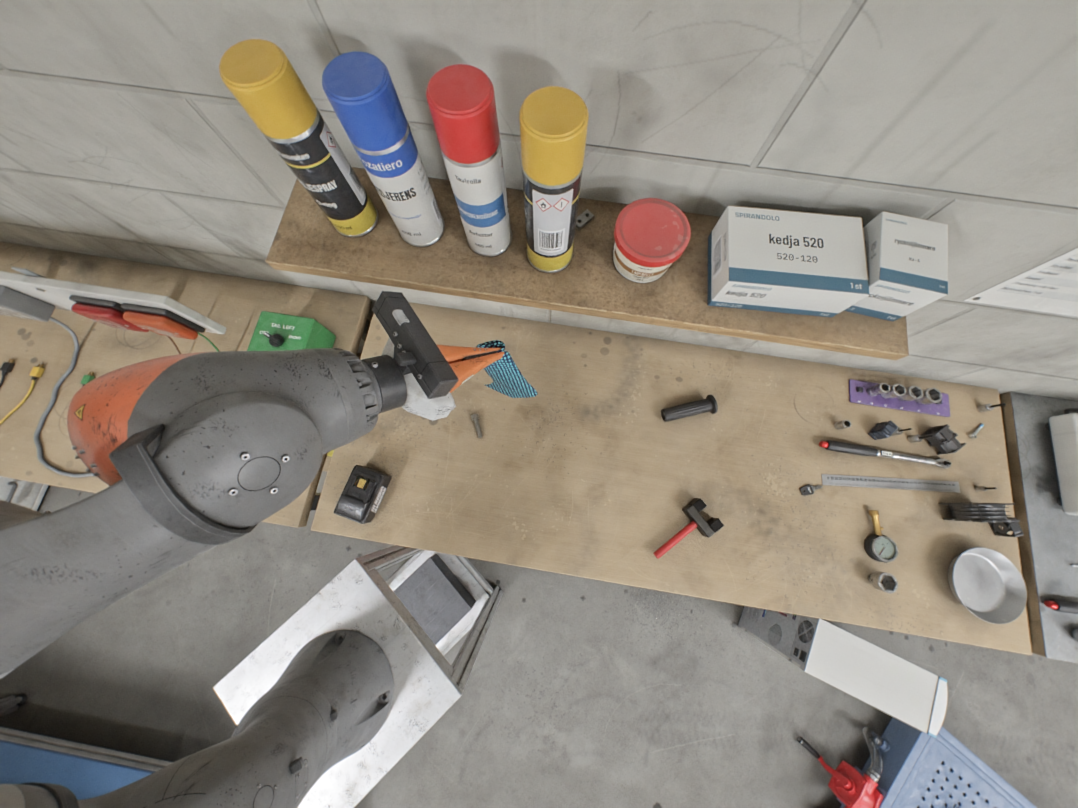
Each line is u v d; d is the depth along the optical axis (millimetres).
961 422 896
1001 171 415
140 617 1614
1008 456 899
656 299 508
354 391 352
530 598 1631
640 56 365
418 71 412
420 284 515
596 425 895
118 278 987
